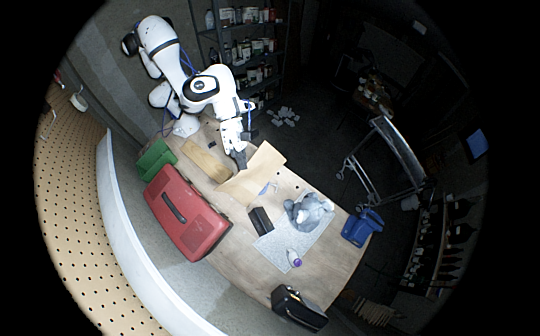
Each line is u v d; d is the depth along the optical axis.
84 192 0.122
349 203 1.433
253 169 0.484
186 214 0.402
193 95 0.281
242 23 0.805
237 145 0.382
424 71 1.213
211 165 0.642
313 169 1.641
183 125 0.703
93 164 0.198
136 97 0.713
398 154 0.679
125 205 0.294
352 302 0.838
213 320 0.180
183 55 0.814
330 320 0.428
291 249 0.462
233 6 0.637
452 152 0.718
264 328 0.232
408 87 2.110
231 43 1.086
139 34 0.139
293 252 0.415
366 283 0.933
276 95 2.133
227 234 0.536
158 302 0.098
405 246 1.044
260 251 0.502
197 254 0.346
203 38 0.816
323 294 0.394
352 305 0.814
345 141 1.856
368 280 0.947
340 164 1.674
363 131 1.982
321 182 1.563
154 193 0.427
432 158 1.020
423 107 1.878
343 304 0.849
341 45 2.872
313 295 0.398
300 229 0.496
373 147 1.828
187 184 0.464
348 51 1.669
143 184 0.543
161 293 0.109
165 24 0.160
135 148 0.773
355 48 1.398
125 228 0.138
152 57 0.207
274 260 0.484
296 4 0.976
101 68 0.279
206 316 0.181
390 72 2.335
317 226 0.545
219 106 0.348
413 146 1.924
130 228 0.151
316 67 2.907
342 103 2.319
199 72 0.281
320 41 2.410
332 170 1.634
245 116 1.884
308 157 1.717
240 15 0.708
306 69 3.002
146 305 0.088
